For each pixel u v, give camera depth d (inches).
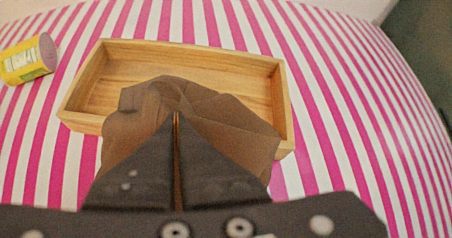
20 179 7.40
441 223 9.38
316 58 15.59
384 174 11.00
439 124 15.31
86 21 14.30
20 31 13.03
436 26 42.41
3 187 6.84
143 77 11.42
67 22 14.08
